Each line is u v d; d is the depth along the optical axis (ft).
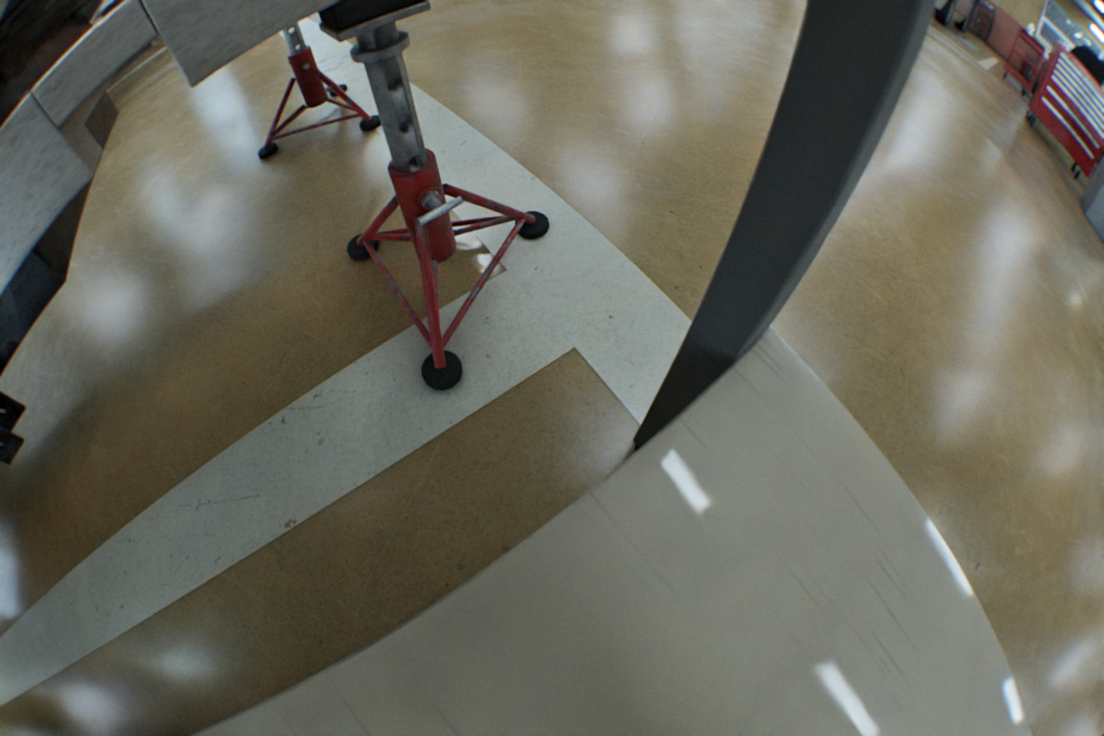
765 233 0.509
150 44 1.268
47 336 1.920
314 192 2.116
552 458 1.416
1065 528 0.870
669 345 1.566
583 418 1.471
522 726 0.475
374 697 0.498
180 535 1.316
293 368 1.626
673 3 3.428
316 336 1.686
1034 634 0.690
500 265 1.780
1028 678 0.573
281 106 2.182
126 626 1.114
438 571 1.270
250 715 0.467
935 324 1.540
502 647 0.532
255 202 2.149
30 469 1.449
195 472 1.436
